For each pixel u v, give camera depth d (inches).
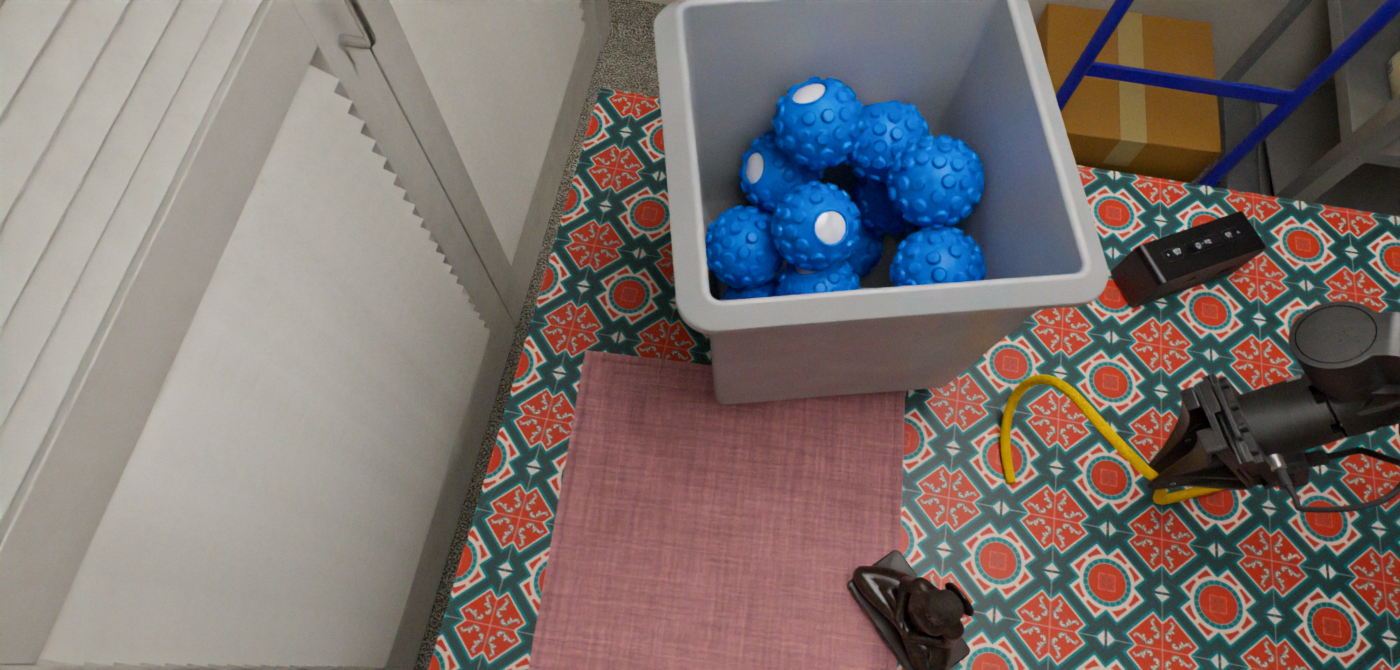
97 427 27.32
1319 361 24.27
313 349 40.89
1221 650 33.14
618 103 43.11
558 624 33.64
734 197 38.81
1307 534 34.79
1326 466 35.84
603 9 81.45
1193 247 36.60
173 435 31.44
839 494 35.51
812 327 26.88
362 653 53.40
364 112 40.49
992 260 30.52
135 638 31.63
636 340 38.23
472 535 35.02
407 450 53.74
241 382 35.38
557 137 74.36
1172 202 40.71
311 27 34.96
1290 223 40.23
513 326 71.64
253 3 31.30
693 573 34.34
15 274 23.59
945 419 36.74
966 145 30.30
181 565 33.98
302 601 44.12
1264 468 27.19
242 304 34.84
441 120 49.43
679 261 25.02
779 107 30.91
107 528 29.76
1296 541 34.69
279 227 36.27
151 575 32.30
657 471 35.93
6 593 24.96
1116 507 35.26
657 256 39.82
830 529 34.97
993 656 33.12
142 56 26.51
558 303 38.95
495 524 35.18
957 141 30.35
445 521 63.38
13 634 25.49
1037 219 27.04
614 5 82.85
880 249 37.06
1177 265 36.31
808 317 24.32
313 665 46.06
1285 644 33.21
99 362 26.90
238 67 30.95
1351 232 40.03
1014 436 36.44
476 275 60.23
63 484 26.35
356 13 35.14
